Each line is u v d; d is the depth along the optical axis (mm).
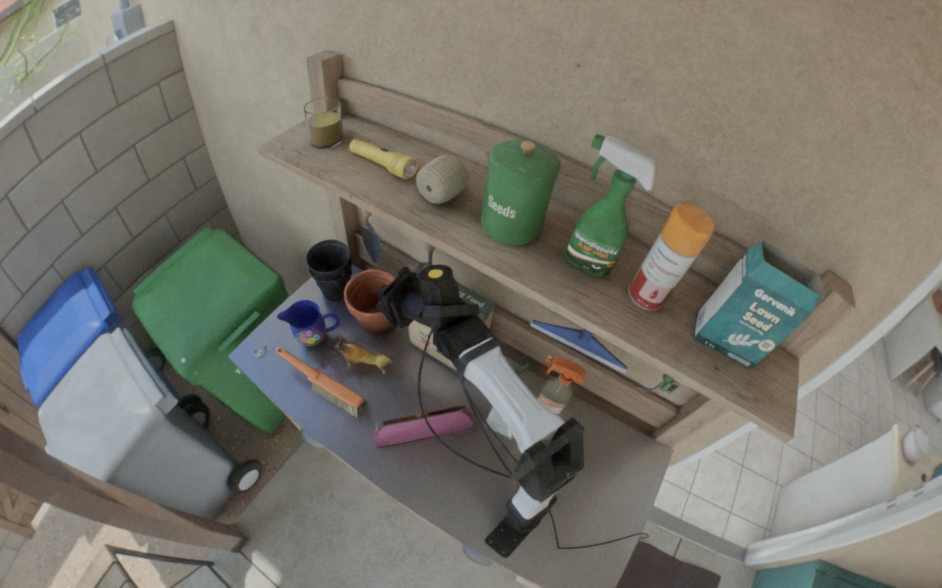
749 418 510
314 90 802
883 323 476
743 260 488
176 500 1063
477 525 825
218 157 1512
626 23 463
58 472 457
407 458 907
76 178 953
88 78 799
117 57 867
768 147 462
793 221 505
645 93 524
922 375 2136
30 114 623
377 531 1493
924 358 2155
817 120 388
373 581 1349
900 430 1013
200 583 1151
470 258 627
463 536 805
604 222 555
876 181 371
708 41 416
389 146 800
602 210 546
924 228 342
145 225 1392
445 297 630
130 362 930
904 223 367
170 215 1507
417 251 1133
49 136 752
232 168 1495
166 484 987
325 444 897
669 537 1568
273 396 950
